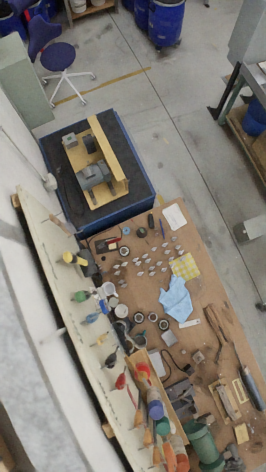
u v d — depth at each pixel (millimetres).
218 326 1697
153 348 1694
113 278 1777
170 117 2979
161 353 1683
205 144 2920
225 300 1754
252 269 2668
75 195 1755
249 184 2838
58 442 462
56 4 3162
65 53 2557
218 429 1589
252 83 2087
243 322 2569
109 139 1832
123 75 3087
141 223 1847
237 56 2101
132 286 1768
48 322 677
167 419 1045
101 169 1615
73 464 454
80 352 685
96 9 3130
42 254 733
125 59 3135
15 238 689
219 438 1576
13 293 541
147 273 1785
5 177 818
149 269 1753
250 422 1596
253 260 2685
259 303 2603
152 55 3151
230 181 2842
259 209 2787
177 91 3048
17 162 1049
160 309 1742
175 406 1393
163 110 2996
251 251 2703
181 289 1760
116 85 3058
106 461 575
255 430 1584
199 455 1392
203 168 2866
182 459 986
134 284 1771
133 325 1676
